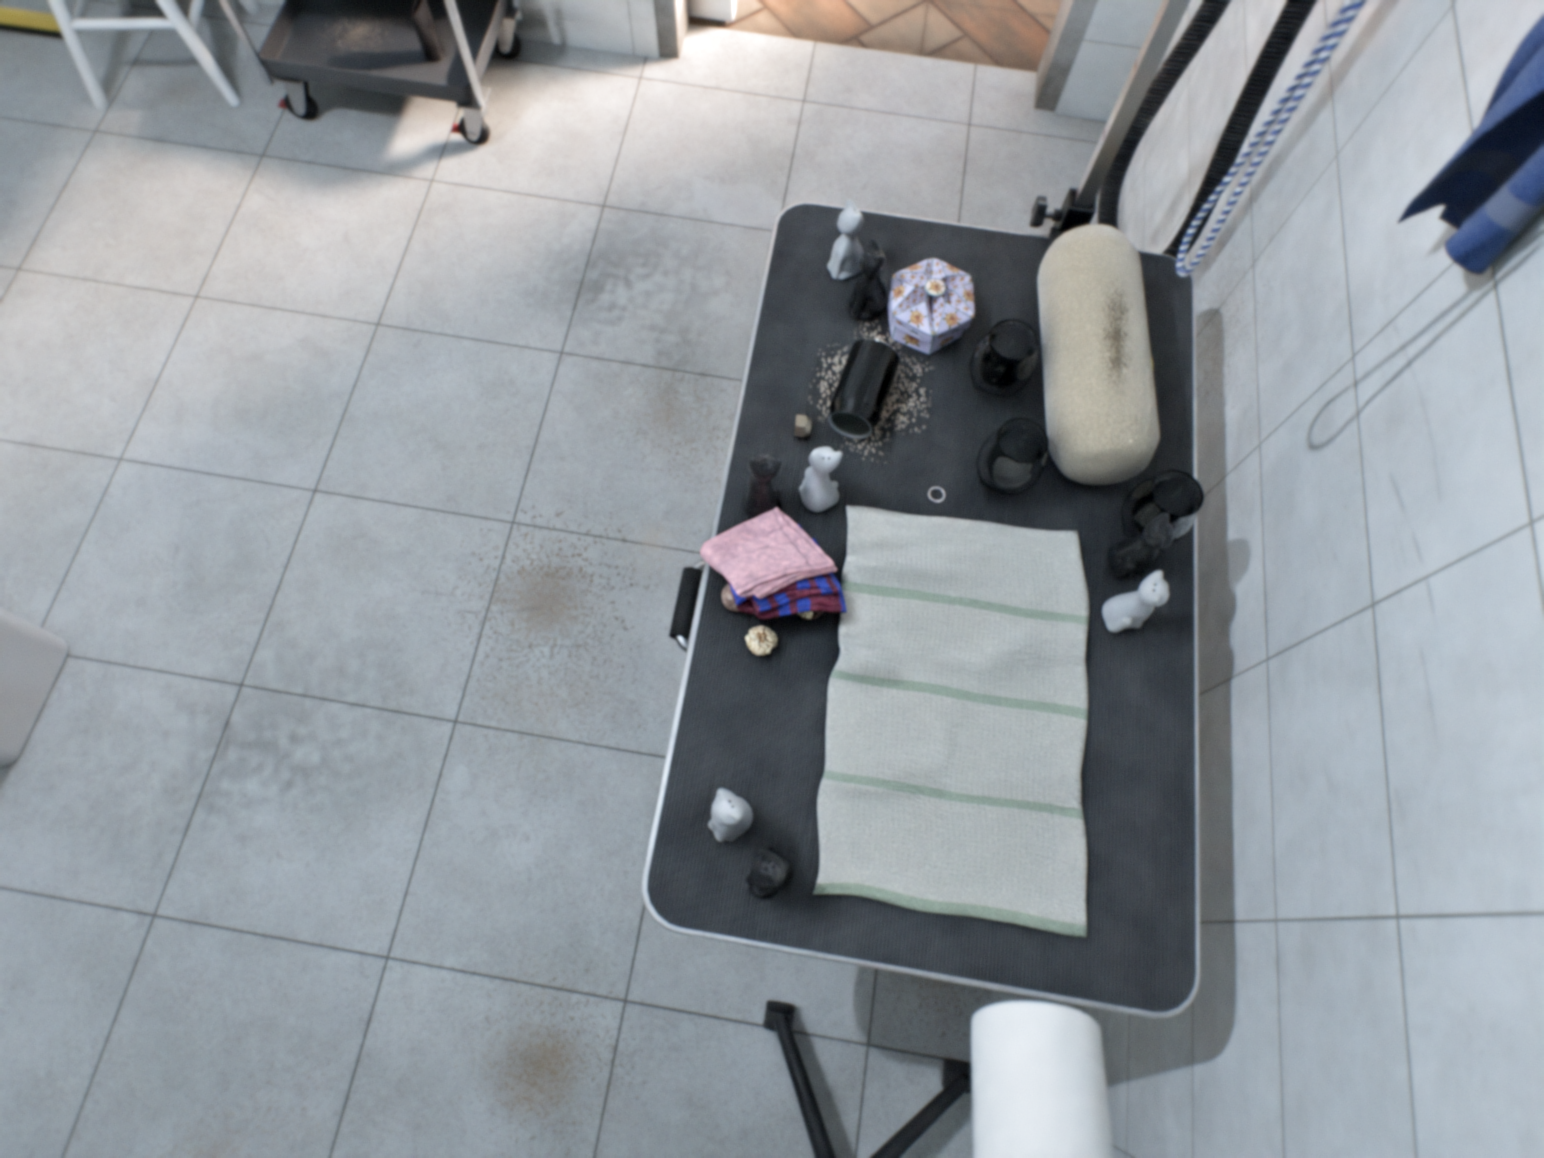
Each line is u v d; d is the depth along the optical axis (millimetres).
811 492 1127
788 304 1271
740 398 1220
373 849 1598
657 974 1535
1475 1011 725
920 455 1191
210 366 1937
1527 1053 673
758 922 986
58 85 2208
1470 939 742
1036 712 1069
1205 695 1268
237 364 1940
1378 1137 808
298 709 1682
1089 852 1018
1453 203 876
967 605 1114
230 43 2267
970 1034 1511
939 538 1144
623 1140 1449
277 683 1699
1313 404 1111
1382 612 919
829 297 1277
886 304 1274
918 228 1323
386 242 2061
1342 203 1119
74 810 1612
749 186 2137
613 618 1756
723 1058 1492
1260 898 1053
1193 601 1126
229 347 1955
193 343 1957
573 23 2224
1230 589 1246
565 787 1641
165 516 1814
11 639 1573
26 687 1625
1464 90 922
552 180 2133
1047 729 1062
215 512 1819
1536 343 774
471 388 1930
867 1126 1462
